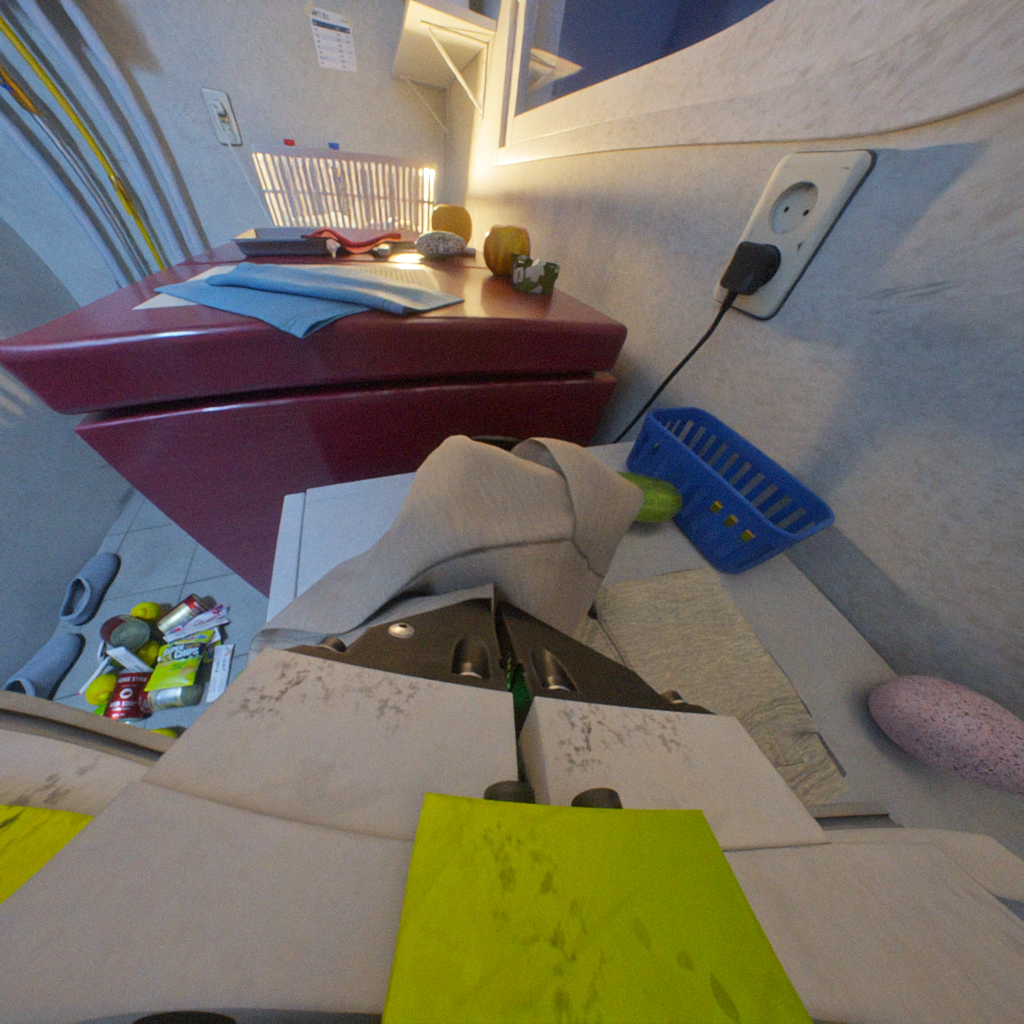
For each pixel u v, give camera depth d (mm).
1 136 634
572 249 476
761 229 224
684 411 310
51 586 707
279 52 675
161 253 894
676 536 269
